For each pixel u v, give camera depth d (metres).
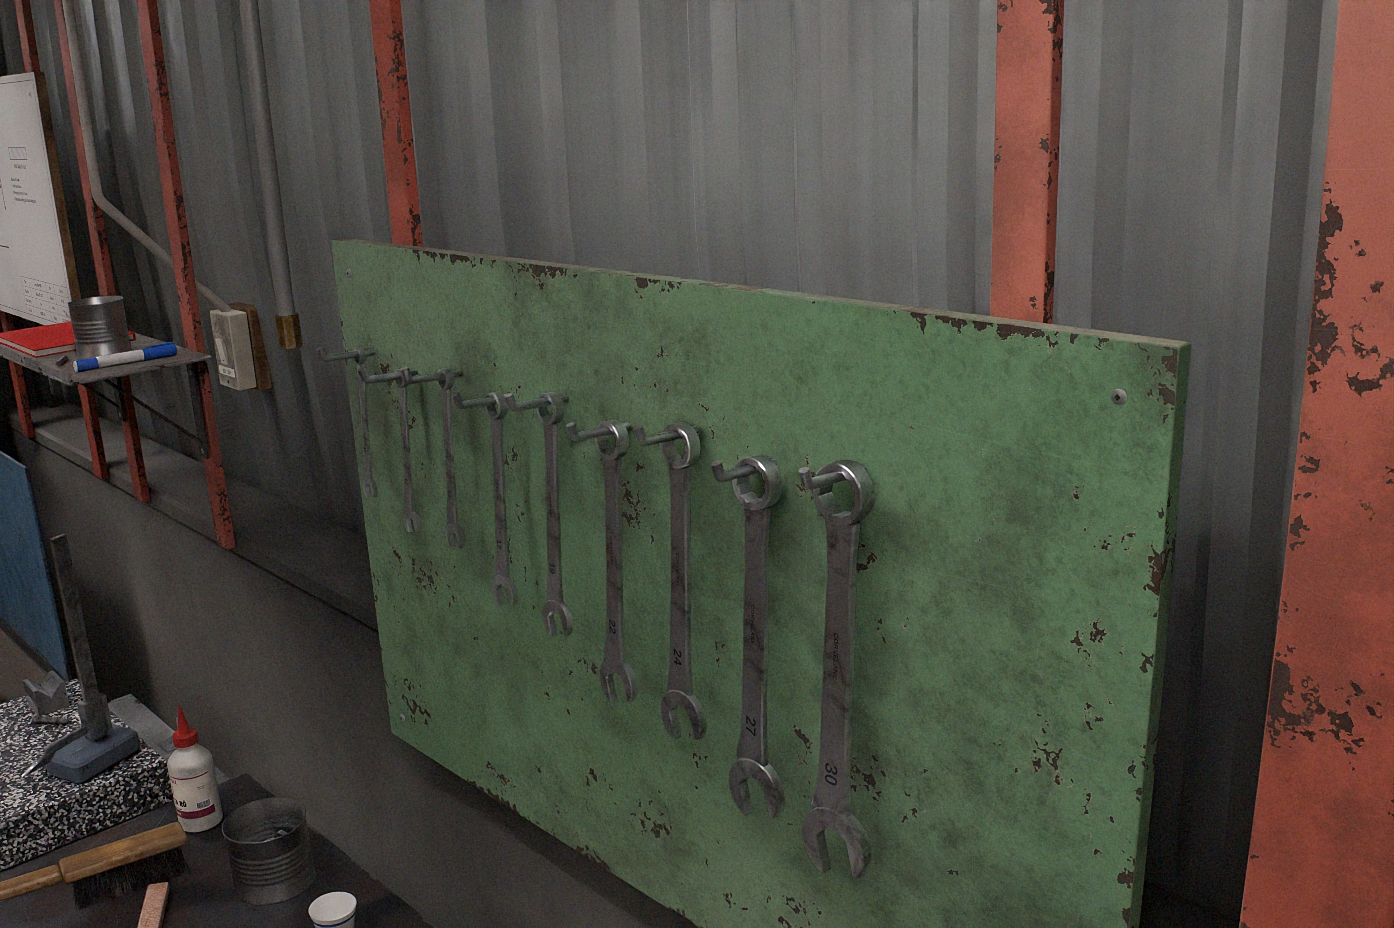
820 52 1.006
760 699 0.984
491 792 1.407
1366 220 0.562
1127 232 0.869
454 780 1.548
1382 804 0.619
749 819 1.083
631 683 1.101
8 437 2.724
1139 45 0.830
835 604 0.906
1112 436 0.746
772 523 0.976
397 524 1.418
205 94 1.868
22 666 2.387
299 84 1.626
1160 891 0.982
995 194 0.787
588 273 1.067
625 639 1.152
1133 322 0.885
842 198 1.040
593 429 1.049
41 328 1.943
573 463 1.146
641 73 1.179
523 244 1.379
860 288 1.057
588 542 1.158
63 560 1.766
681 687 1.052
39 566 2.201
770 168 1.092
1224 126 0.798
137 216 2.189
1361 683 0.613
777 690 1.017
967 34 0.916
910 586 0.889
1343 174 0.565
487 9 1.327
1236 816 0.934
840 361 0.887
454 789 1.554
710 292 0.966
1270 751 0.657
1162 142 0.834
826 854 0.971
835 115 1.020
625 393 1.069
